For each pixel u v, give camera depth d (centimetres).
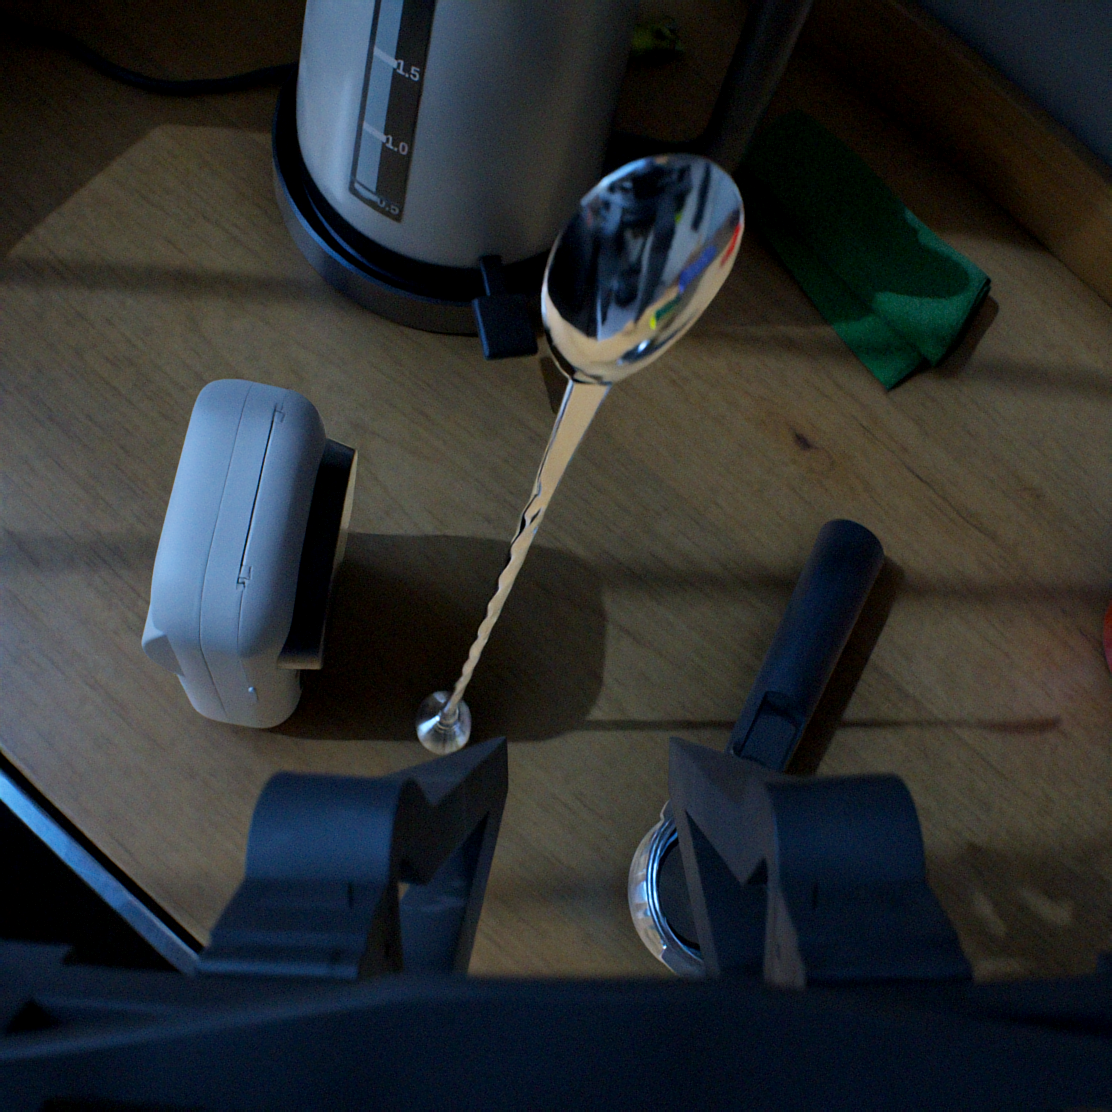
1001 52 54.2
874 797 12.0
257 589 27.1
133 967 111.0
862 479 49.1
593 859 39.3
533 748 40.2
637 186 12.7
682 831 17.9
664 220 13.0
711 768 16.2
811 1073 7.8
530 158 38.9
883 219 52.9
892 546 48.2
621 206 12.9
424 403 44.3
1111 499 53.3
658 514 45.4
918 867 11.6
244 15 49.4
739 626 44.5
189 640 27.4
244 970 10.1
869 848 11.6
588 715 41.3
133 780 35.8
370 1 33.7
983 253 57.4
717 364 49.2
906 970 10.0
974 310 54.2
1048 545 50.9
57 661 36.5
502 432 44.8
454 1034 7.8
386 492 42.3
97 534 38.5
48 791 34.9
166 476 40.1
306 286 44.8
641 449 46.4
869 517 48.4
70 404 40.0
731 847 14.0
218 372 42.2
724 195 13.0
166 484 39.9
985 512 50.5
